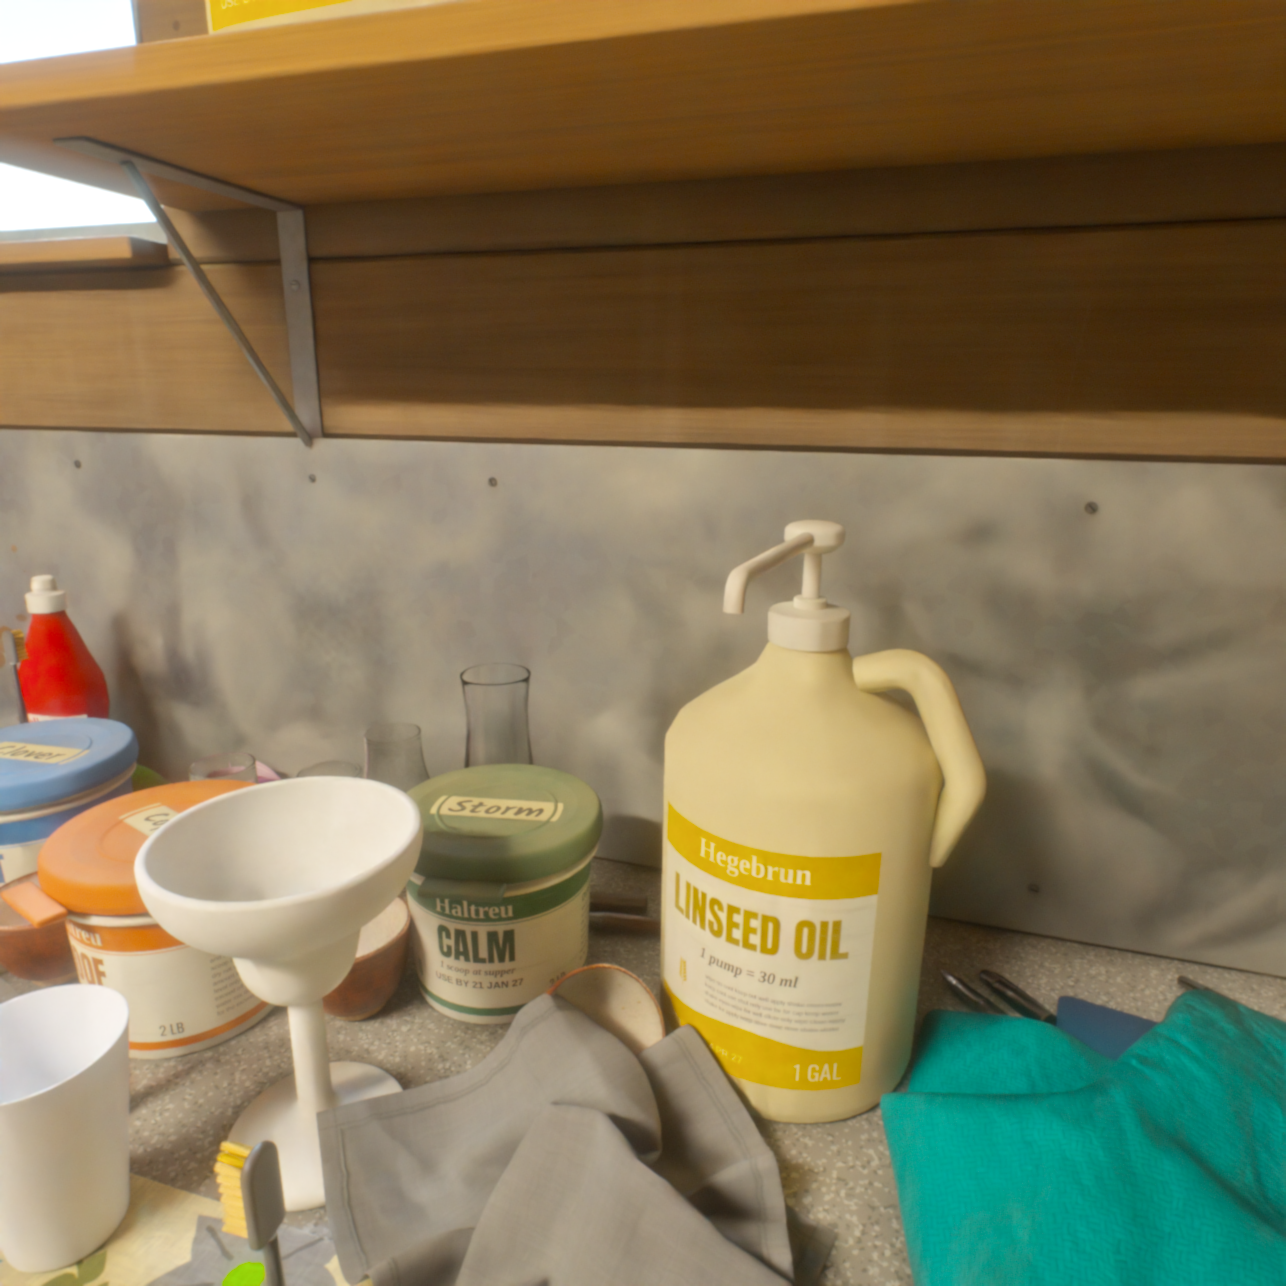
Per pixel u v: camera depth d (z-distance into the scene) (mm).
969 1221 375
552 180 582
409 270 656
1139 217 511
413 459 692
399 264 658
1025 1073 485
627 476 642
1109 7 319
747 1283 351
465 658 725
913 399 572
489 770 615
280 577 762
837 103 425
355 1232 398
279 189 616
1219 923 595
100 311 752
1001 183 526
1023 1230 354
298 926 358
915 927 462
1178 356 522
